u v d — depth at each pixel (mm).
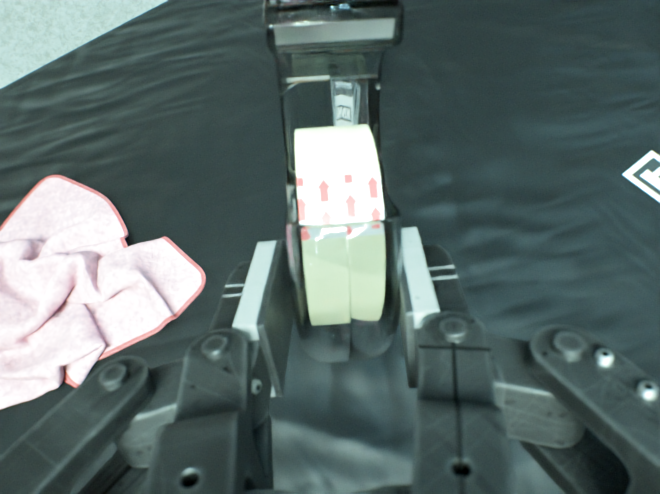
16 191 528
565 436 80
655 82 518
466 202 467
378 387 390
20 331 405
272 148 522
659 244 427
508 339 87
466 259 438
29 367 395
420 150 502
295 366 405
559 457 80
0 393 406
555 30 571
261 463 87
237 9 647
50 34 717
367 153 108
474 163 488
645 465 60
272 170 508
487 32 580
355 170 105
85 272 429
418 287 97
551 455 81
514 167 481
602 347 75
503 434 59
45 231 492
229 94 569
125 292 446
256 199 492
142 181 517
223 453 62
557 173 473
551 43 561
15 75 727
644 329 392
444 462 57
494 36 575
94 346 407
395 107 534
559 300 411
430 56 569
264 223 477
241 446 66
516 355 83
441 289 102
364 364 400
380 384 391
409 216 465
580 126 498
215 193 500
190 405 77
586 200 455
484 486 54
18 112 591
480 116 517
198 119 554
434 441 60
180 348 422
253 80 577
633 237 432
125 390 81
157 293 427
